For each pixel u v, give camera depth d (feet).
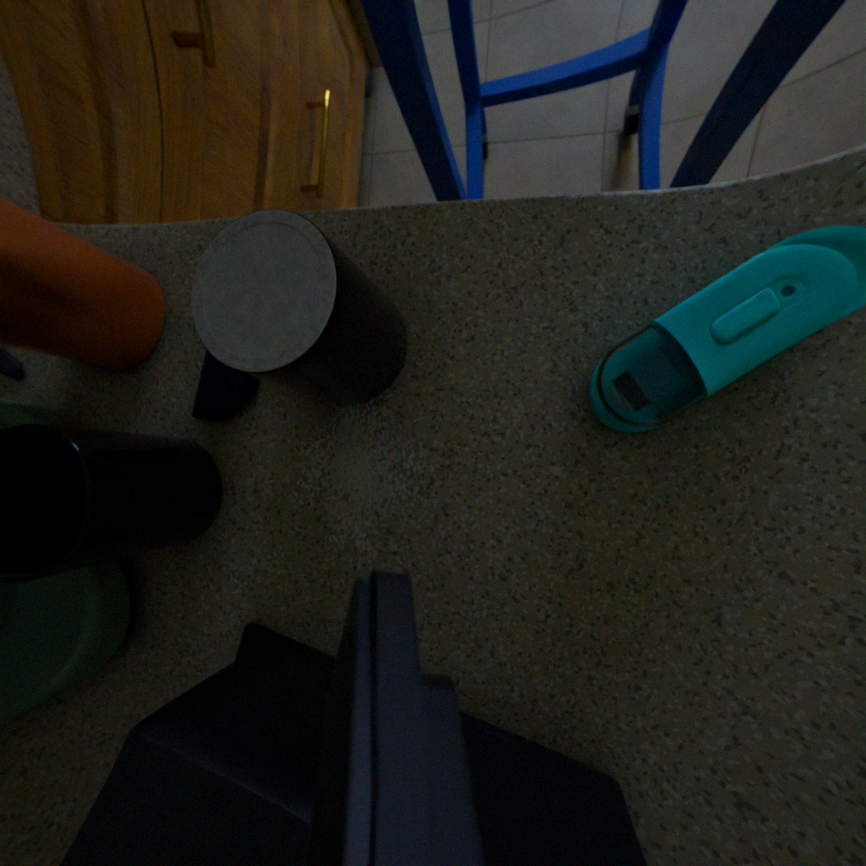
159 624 1.071
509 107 3.967
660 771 0.819
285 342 0.658
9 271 0.805
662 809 0.818
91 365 1.147
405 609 0.192
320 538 0.986
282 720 0.722
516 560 0.891
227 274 0.685
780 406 0.798
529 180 3.902
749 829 0.795
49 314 0.869
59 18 1.630
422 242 0.960
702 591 0.814
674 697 0.817
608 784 0.811
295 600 0.993
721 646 0.804
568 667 0.861
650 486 0.842
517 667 0.882
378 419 0.967
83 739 1.097
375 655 0.168
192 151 2.012
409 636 0.180
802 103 3.498
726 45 3.622
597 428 0.867
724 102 1.834
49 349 0.939
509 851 0.617
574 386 0.879
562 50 3.885
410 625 0.185
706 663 0.808
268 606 1.007
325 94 2.865
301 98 2.835
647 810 0.823
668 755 0.817
